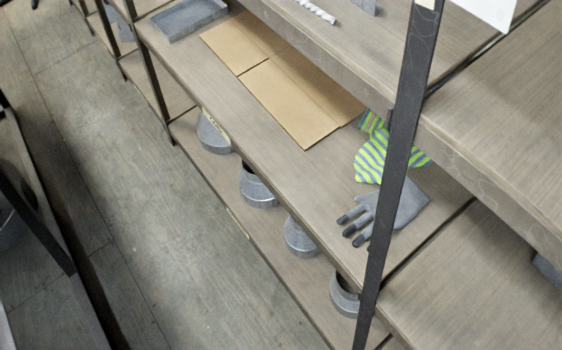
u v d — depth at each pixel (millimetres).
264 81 1338
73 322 1600
